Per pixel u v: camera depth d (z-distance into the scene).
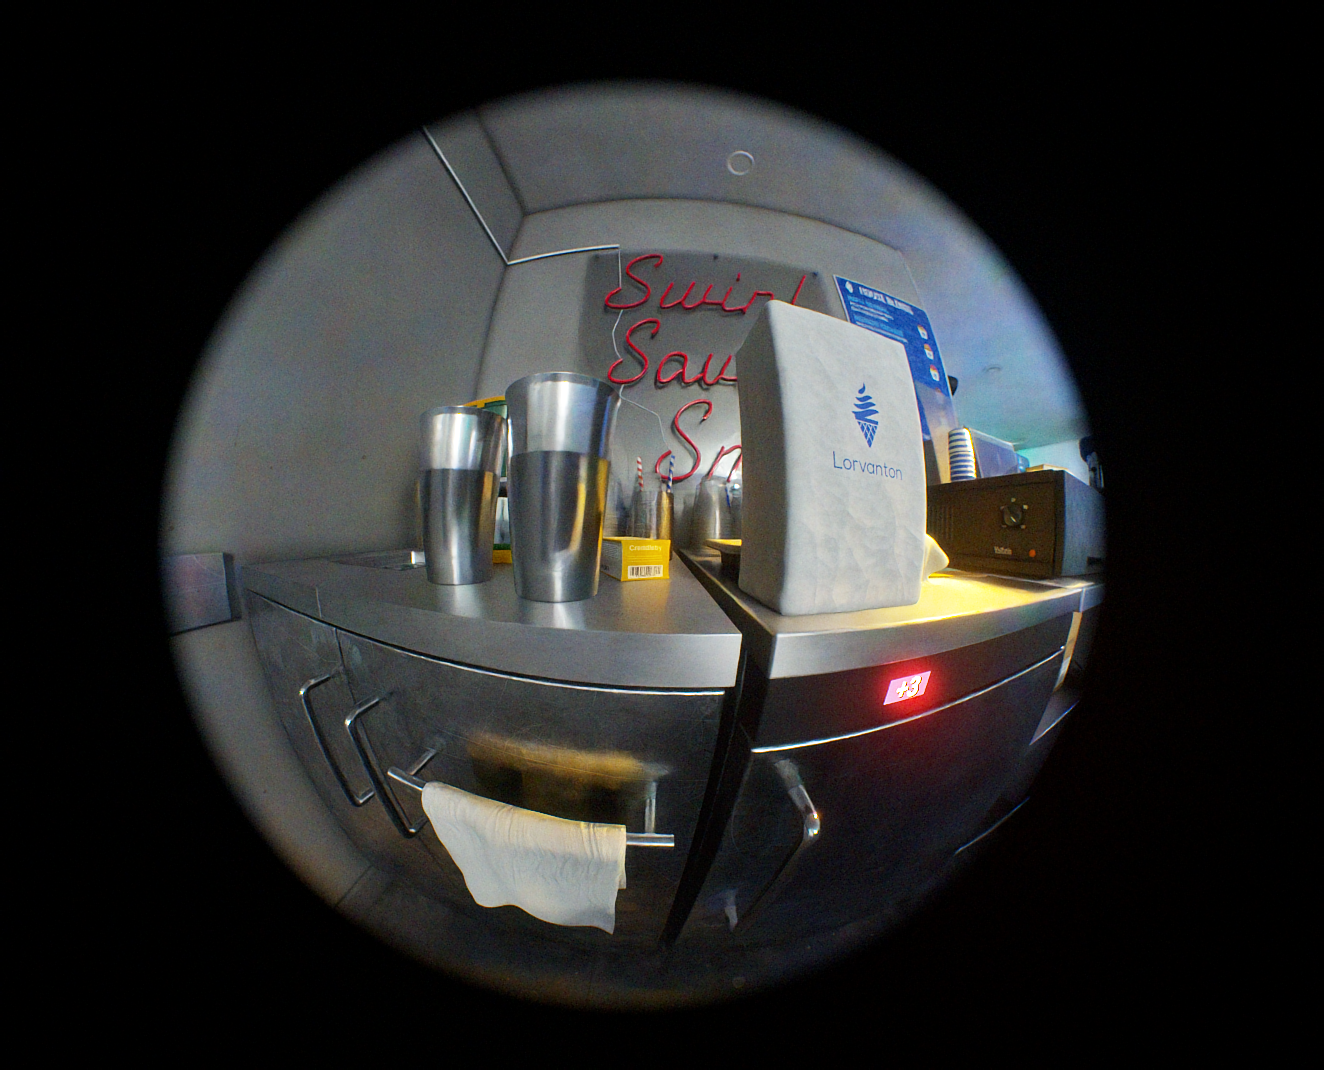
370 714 0.183
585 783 0.166
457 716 0.171
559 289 0.819
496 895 0.142
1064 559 0.134
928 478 0.600
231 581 0.184
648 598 0.233
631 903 0.181
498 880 0.133
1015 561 0.226
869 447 0.168
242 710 0.160
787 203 0.643
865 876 0.160
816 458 0.170
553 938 0.213
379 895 0.218
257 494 0.229
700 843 0.222
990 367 1.050
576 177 0.614
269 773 0.162
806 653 0.146
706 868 0.180
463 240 0.538
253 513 0.225
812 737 0.159
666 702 0.157
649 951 0.200
